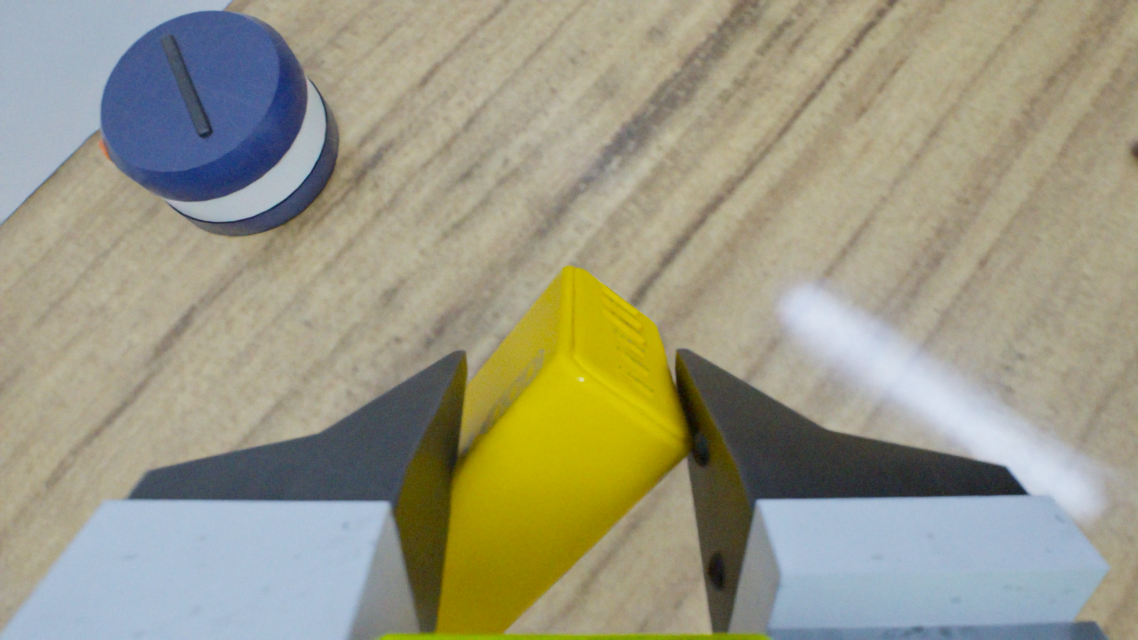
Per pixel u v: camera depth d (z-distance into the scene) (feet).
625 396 0.367
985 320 0.923
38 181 1.110
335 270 1.026
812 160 1.013
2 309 1.057
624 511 0.393
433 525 0.345
